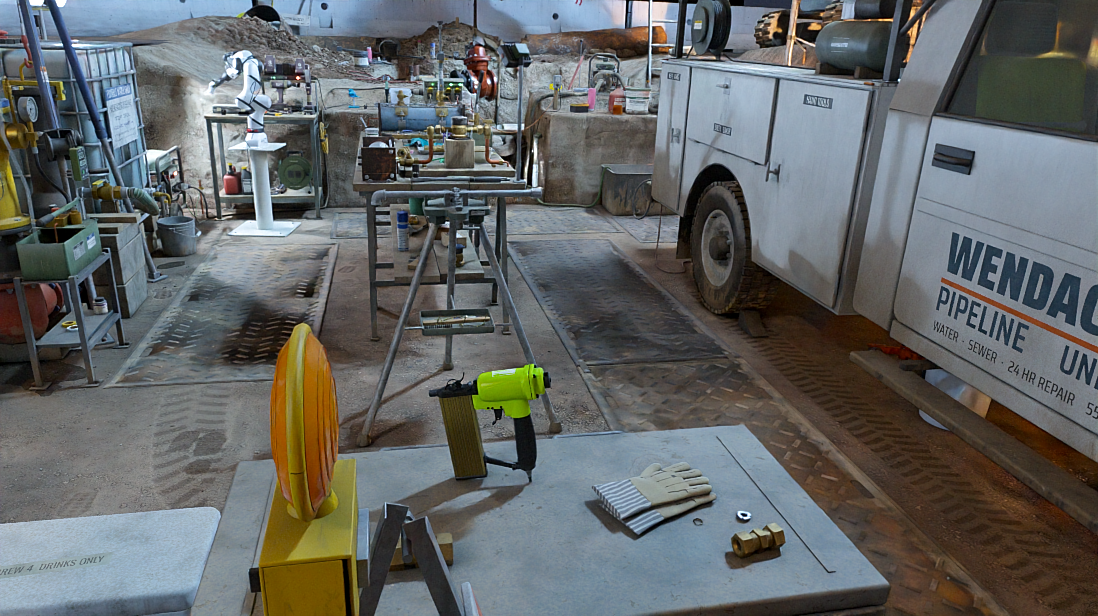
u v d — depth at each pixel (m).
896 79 3.037
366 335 4.163
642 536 1.496
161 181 5.738
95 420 3.186
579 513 1.560
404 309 3.024
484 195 3.054
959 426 2.555
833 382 3.798
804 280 3.551
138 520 1.954
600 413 3.405
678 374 3.804
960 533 2.657
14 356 3.674
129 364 3.699
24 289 3.587
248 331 4.143
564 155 7.330
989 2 2.602
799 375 3.863
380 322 4.350
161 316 4.300
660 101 5.292
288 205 6.937
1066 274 2.216
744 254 4.230
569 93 7.664
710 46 4.941
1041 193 2.290
